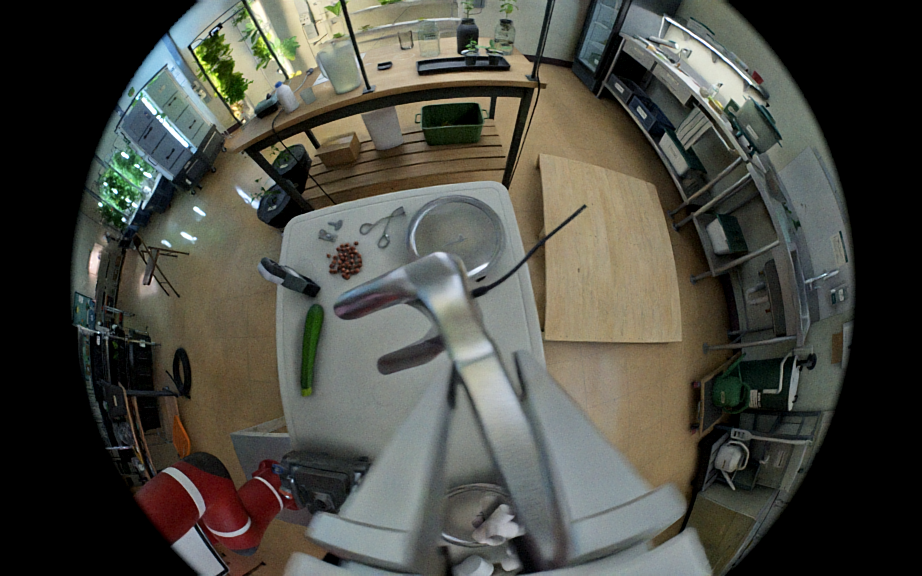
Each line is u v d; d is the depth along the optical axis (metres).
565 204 1.222
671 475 0.878
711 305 1.194
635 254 1.153
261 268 0.298
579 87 1.795
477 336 0.162
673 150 1.147
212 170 1.523
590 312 1.071
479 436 0.392
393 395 0.411
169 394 0.804
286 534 0.733
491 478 0.368
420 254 0.447
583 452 0.055
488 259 0.445
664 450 0.948
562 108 1.645
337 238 0.491
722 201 1.057
